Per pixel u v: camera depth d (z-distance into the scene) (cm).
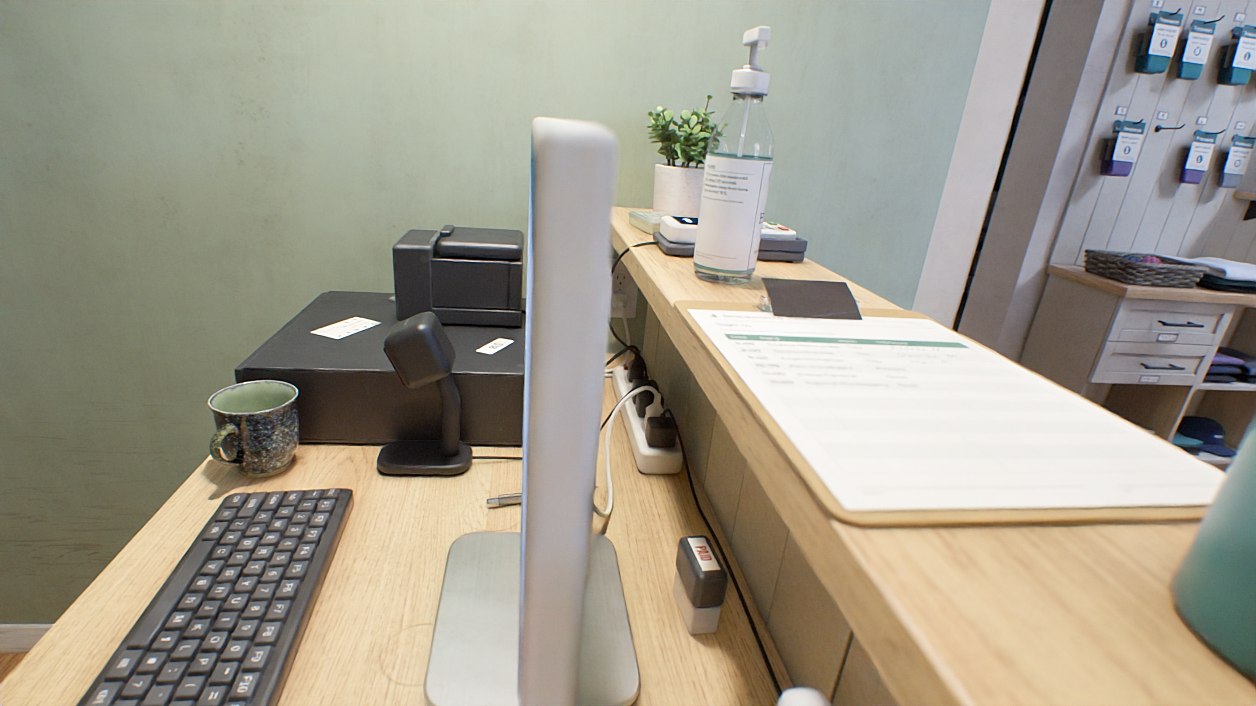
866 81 108.6
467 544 62.8
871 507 25.0
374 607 55.7
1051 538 24.5
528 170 108.4
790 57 105.8
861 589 22.4
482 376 79.7
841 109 110.1
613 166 18.1
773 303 50.8
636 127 107.5
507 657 50.1
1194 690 17.7
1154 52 204.5
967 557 23.0
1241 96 222.0
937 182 117.2
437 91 101.9
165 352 113.7
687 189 97.9
